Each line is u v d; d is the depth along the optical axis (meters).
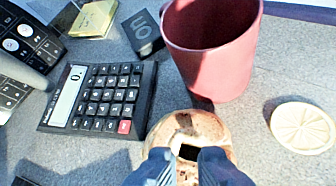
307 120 0.164
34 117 0.291
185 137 0.166
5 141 0.287
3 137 0.293
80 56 0.326
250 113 0.185
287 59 0.198
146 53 0.260
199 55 0.124
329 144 0.149
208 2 0.169
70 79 0.263
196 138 0.163
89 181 0.209
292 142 0.160
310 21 0.209
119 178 0.199
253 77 0.202
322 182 0.143
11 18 0.282
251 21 0.151
